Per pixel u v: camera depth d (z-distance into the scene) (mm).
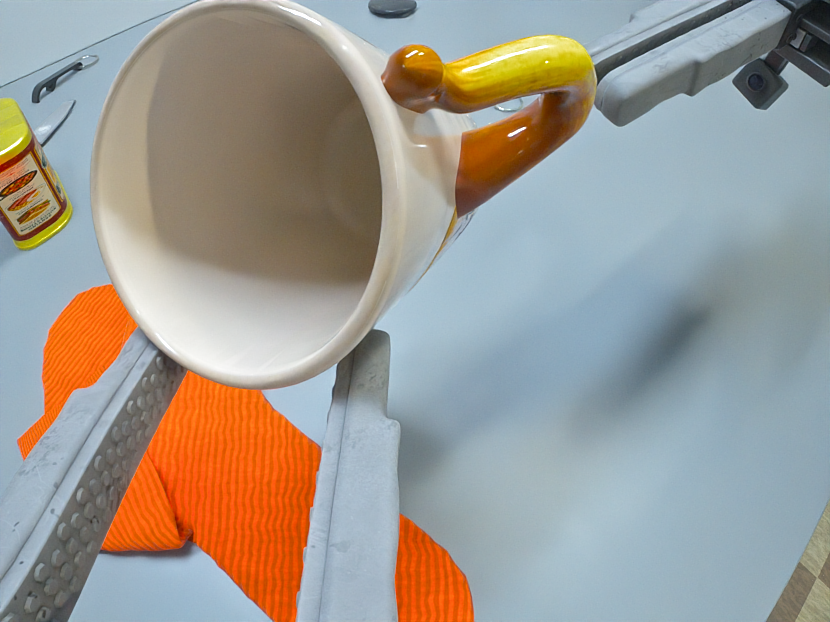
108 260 109
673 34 157
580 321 306
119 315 289
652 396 279
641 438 264
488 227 347
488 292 315
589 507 242
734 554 226
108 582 206
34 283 307
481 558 227
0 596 56
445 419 267
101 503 83
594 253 338
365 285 154
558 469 253
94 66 491
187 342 113
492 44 507
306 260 165
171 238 127
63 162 385
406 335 296
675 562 225
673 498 245
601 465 255
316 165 186
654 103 154
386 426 99
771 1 152
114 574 208
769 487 246
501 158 132
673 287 325
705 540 231
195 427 252
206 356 112
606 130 423
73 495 74
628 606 213
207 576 214
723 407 275
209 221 140
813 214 385
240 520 227
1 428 245
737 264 341
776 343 303
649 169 396
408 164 84
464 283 318
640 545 231
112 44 524
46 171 307
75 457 81
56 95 457
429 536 230
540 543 232
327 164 189
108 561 212
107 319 287
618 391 280
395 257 86
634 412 273
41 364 271
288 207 172
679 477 251
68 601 69
